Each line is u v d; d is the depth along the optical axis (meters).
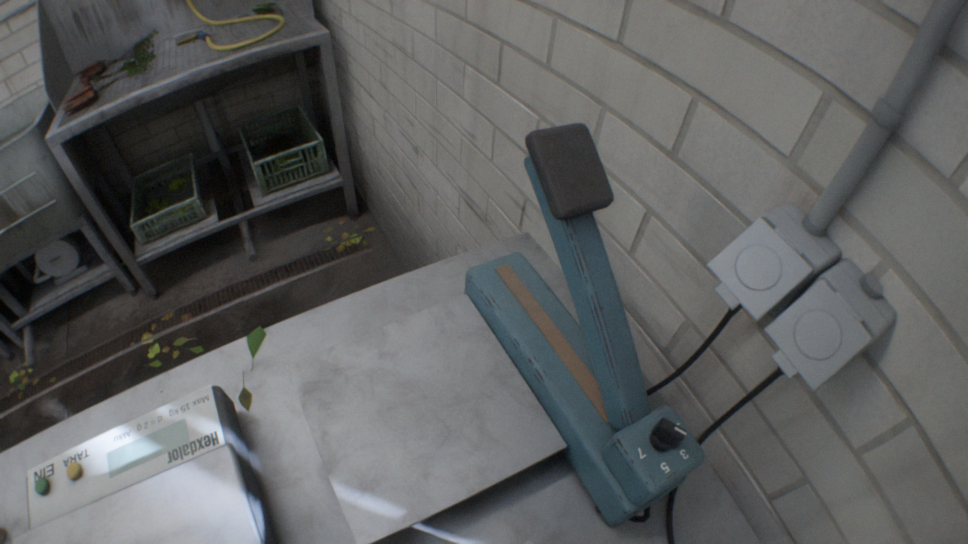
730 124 0.357
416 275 0.609
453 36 0.728
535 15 0.518
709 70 0.345
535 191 0.362
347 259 1.815
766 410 0.455
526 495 0.458
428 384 0.478
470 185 0.957
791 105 0.288
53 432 0.475
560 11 0.474
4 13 0.883
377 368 0.488
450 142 0.951
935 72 0.160
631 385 0.372
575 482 0.465
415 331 0.513
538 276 0.519
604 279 0.356
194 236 1.594
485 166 0.855
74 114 1.052
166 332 1.621
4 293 1.360
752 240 0.322
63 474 0.386
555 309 0.493
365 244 1.855
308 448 0.481
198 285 1.751
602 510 0.428
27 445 0.462
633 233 0.562
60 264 1.471
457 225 1.116
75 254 1.492
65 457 0.396
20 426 1.382
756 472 0.503
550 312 0.491
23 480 0.436
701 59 0.346
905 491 0.297
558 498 0.456
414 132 1.115
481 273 0.519
